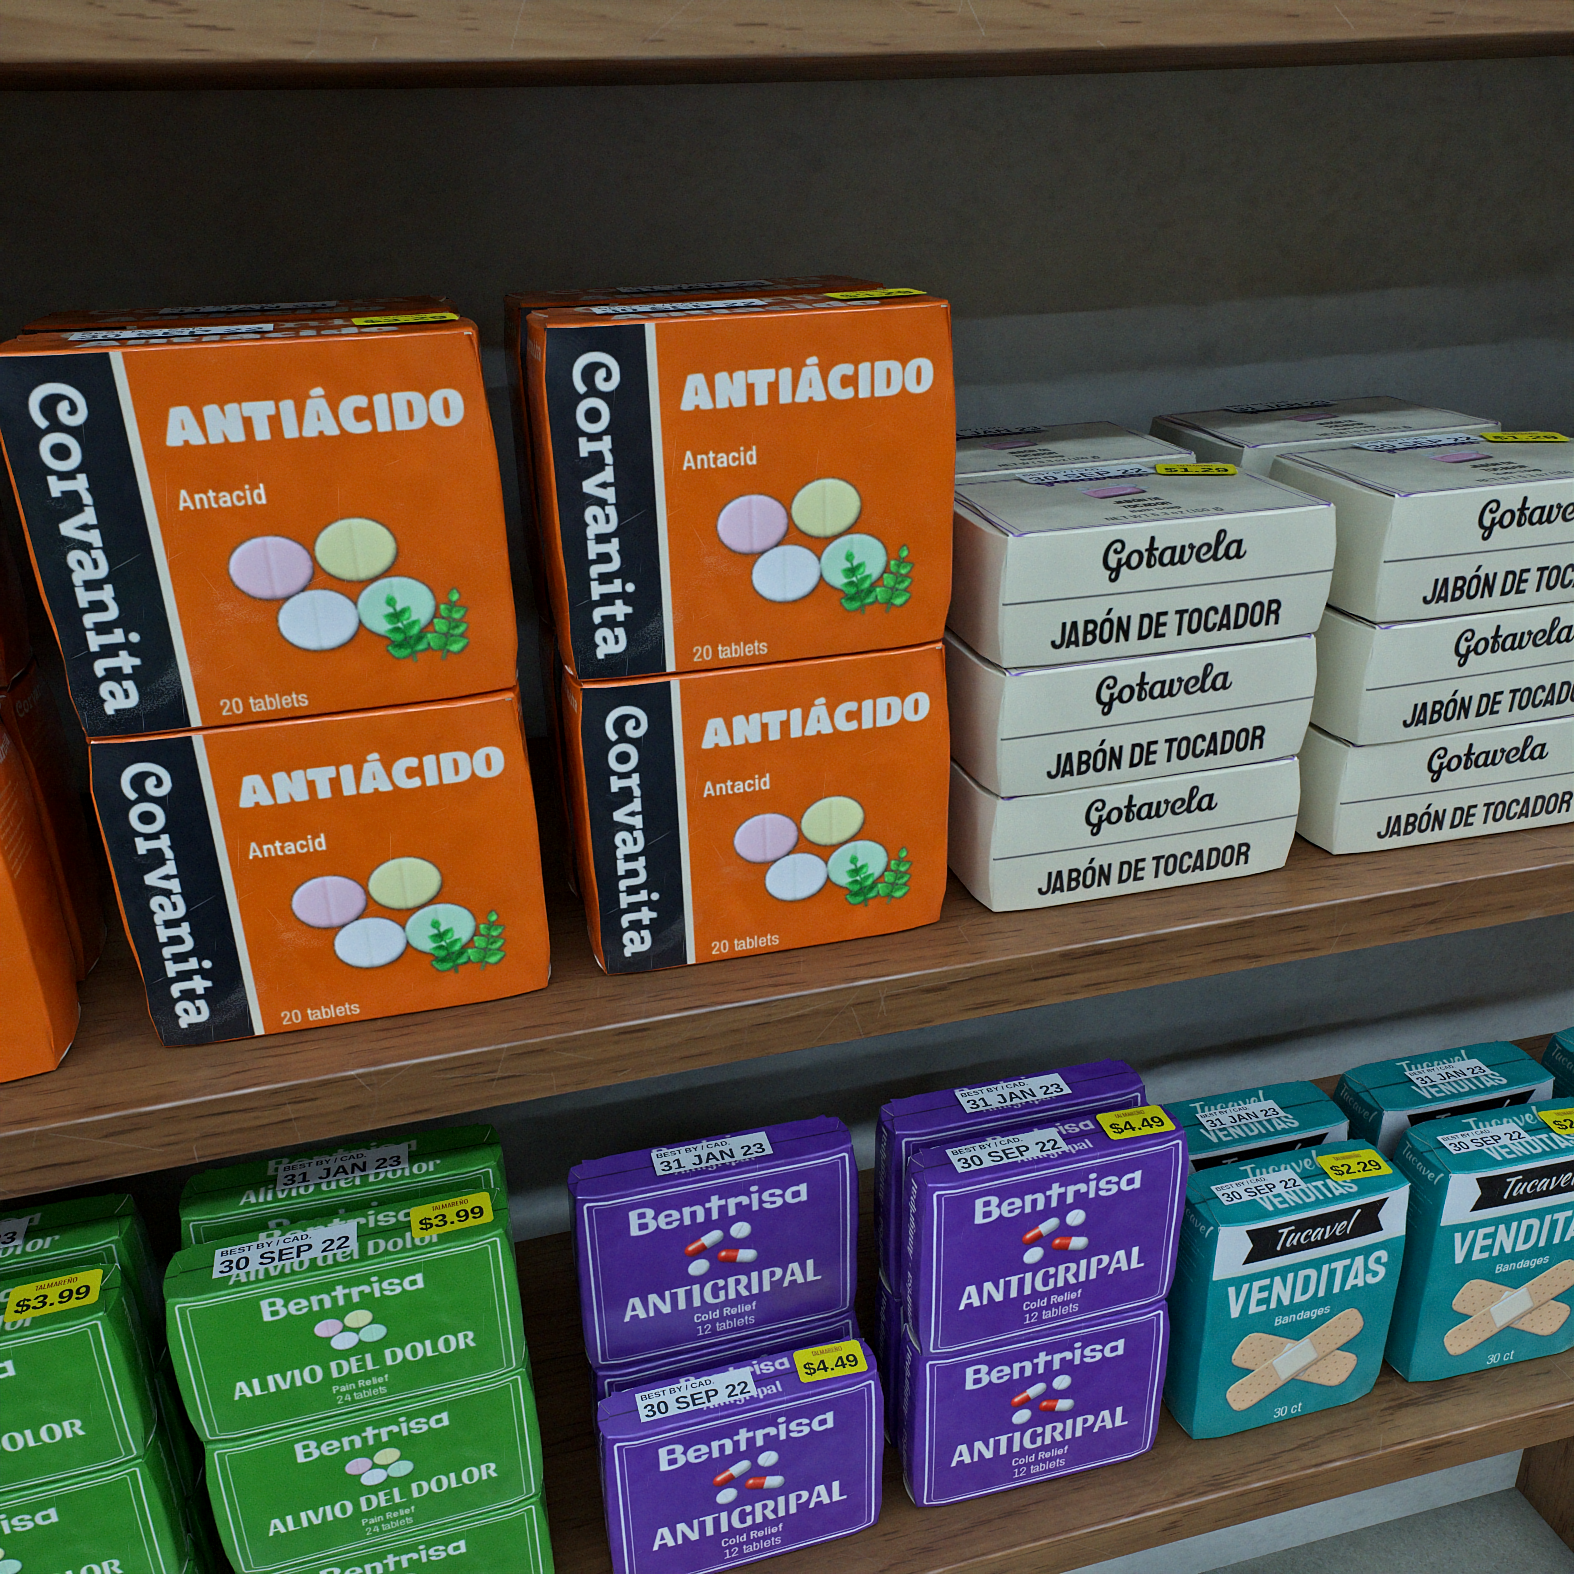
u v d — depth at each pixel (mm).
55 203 422
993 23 286
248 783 329
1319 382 554
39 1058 341
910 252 493
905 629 356
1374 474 403
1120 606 370
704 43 273
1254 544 372
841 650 354
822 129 470
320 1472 412
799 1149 451
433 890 350
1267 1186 492
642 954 374
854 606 350
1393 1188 491
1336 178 523
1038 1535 484
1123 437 459
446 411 309
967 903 407
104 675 310
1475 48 388
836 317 321
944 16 283
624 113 452
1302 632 388
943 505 346
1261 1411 518
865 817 374
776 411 326
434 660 329
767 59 282
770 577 341
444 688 332
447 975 360
